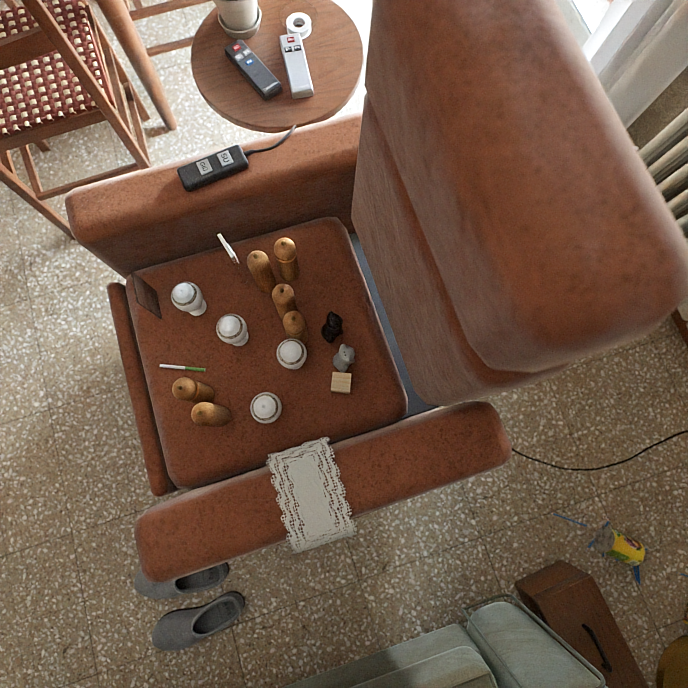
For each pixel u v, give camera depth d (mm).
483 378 557
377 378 916
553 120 373
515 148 373
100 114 1096
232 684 1196
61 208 1512
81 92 1081
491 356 470
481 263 405
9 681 1193
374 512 1299
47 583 1248
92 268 1464
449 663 881
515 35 393
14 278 1454
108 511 1293
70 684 1193
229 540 704
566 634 1097
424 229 517
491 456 739
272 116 958
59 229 1495
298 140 871
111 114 1099
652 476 1329
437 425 753
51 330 1415
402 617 1236
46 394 1369
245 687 1195
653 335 1428
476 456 737
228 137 1581
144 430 917
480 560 1272
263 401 798
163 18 1698
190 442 883
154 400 912
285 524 708
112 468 1320
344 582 1255
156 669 1202
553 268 354
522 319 380
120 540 1275
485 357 485
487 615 1035
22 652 1209
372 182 722
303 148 867
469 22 398
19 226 1496
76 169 1547
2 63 871
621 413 1370
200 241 973
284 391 908
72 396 1368
